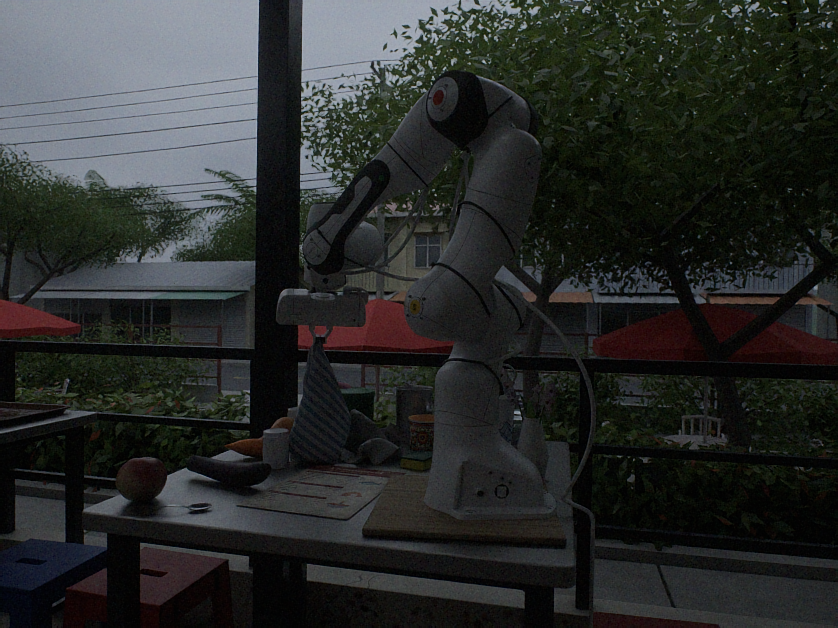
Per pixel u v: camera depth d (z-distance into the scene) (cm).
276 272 176.4
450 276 92.3
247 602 194.3
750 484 263.5
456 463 94.8
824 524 258.6
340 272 124.1
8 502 223.5
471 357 100.1
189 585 135.3
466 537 86.5
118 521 95.0
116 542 98.8
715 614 170.0
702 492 270.7
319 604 188.2
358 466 128.2
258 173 177.6
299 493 108.4
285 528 90.9
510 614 173.8
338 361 190.1
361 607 184.8
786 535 270.7
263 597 178.5
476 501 94.9
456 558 81.9
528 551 83.3
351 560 85.6
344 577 191.6
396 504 99.4
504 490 95.2
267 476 109.9
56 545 156.4
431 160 106.1
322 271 115.3
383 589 183.6
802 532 269.1
